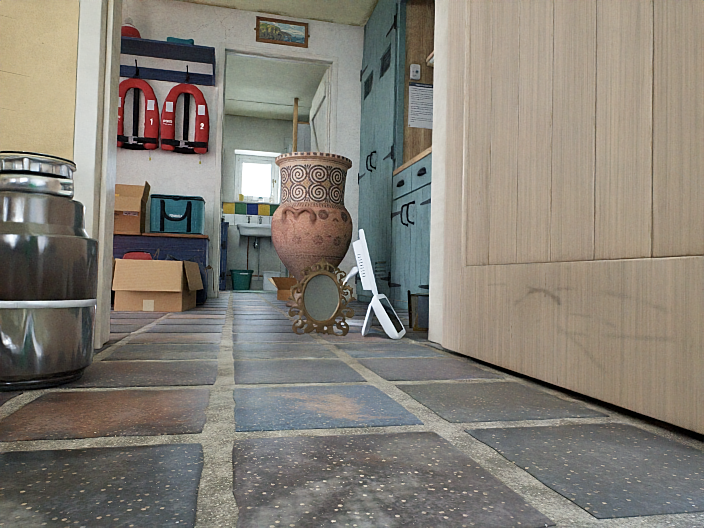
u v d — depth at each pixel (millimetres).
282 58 4173
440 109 1446
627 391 673
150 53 3830
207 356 1086
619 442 559
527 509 388
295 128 5995
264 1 3927
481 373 964
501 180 1030
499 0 1061
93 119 1110
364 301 3994
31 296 729
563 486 434
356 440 544
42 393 729
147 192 3711
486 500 402
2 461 459
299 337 1478
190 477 433
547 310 849
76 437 533
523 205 949
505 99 1025
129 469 448
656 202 650
